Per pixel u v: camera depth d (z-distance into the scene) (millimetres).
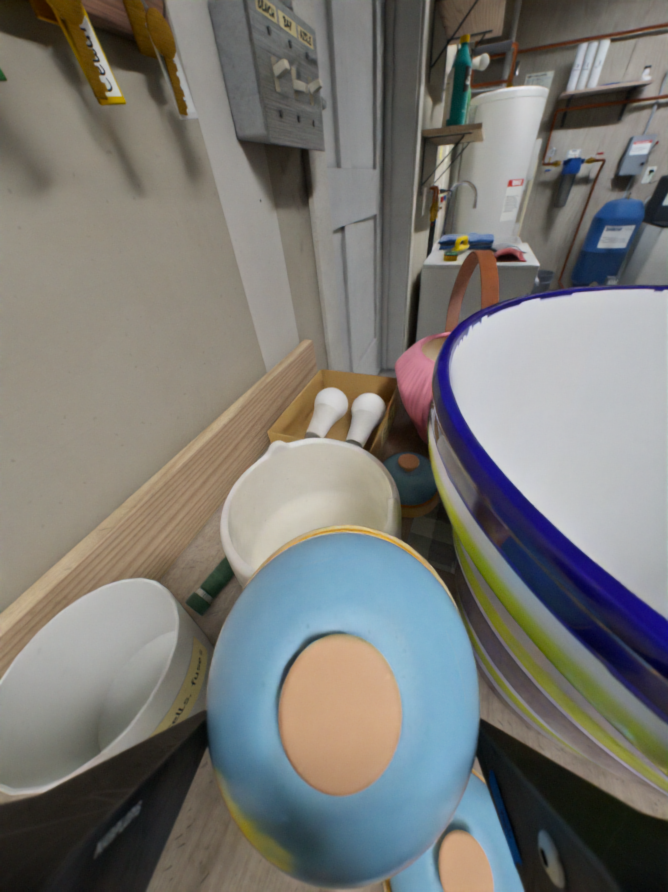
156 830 64
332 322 681
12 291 200
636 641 58
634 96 2475
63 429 241
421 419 394
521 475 282
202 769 222
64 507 251
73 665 231
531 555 75
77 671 234
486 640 179
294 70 355
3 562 220
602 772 210
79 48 181
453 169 2610
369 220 1204
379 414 480
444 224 2051
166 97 271
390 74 1045
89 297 242
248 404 428
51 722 208
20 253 201
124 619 256
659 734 63
